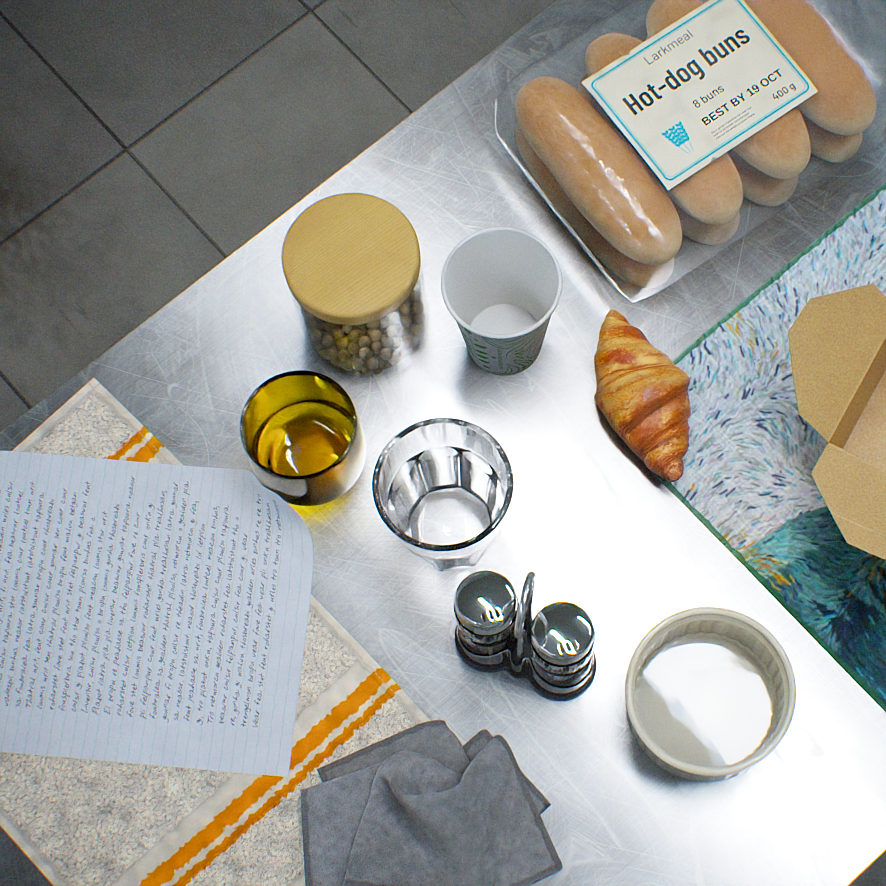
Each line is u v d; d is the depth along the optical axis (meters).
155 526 1.318
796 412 1.346
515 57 1.437
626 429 1.312
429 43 2.458
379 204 1.257
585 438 1.342
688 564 1.313
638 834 1.255
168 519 1.320
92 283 2.356
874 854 1.250
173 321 1.371
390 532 1.321
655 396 1.304
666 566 1.312
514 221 1.394
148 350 1.364
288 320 1.371
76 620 1.297
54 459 1.334
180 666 1.287
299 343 1.365
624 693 1.285
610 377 1.326
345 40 2.460
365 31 2.464
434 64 2.449
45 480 1.329
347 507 1.327
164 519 1.320
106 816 1.256
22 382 2.315
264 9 2.475
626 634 1.297
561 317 1.371
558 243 1.389
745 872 1.247
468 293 1.328
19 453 1.336
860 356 1.286
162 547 1.313
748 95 1.324
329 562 1.315
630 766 1.269
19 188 2.397
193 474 1.330
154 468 1.332
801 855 1.250
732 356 1.359
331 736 1.272
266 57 2.453
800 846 1.252
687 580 1.309
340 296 1.237
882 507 1.244
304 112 2.428
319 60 2.451
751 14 1.342
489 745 1.251
